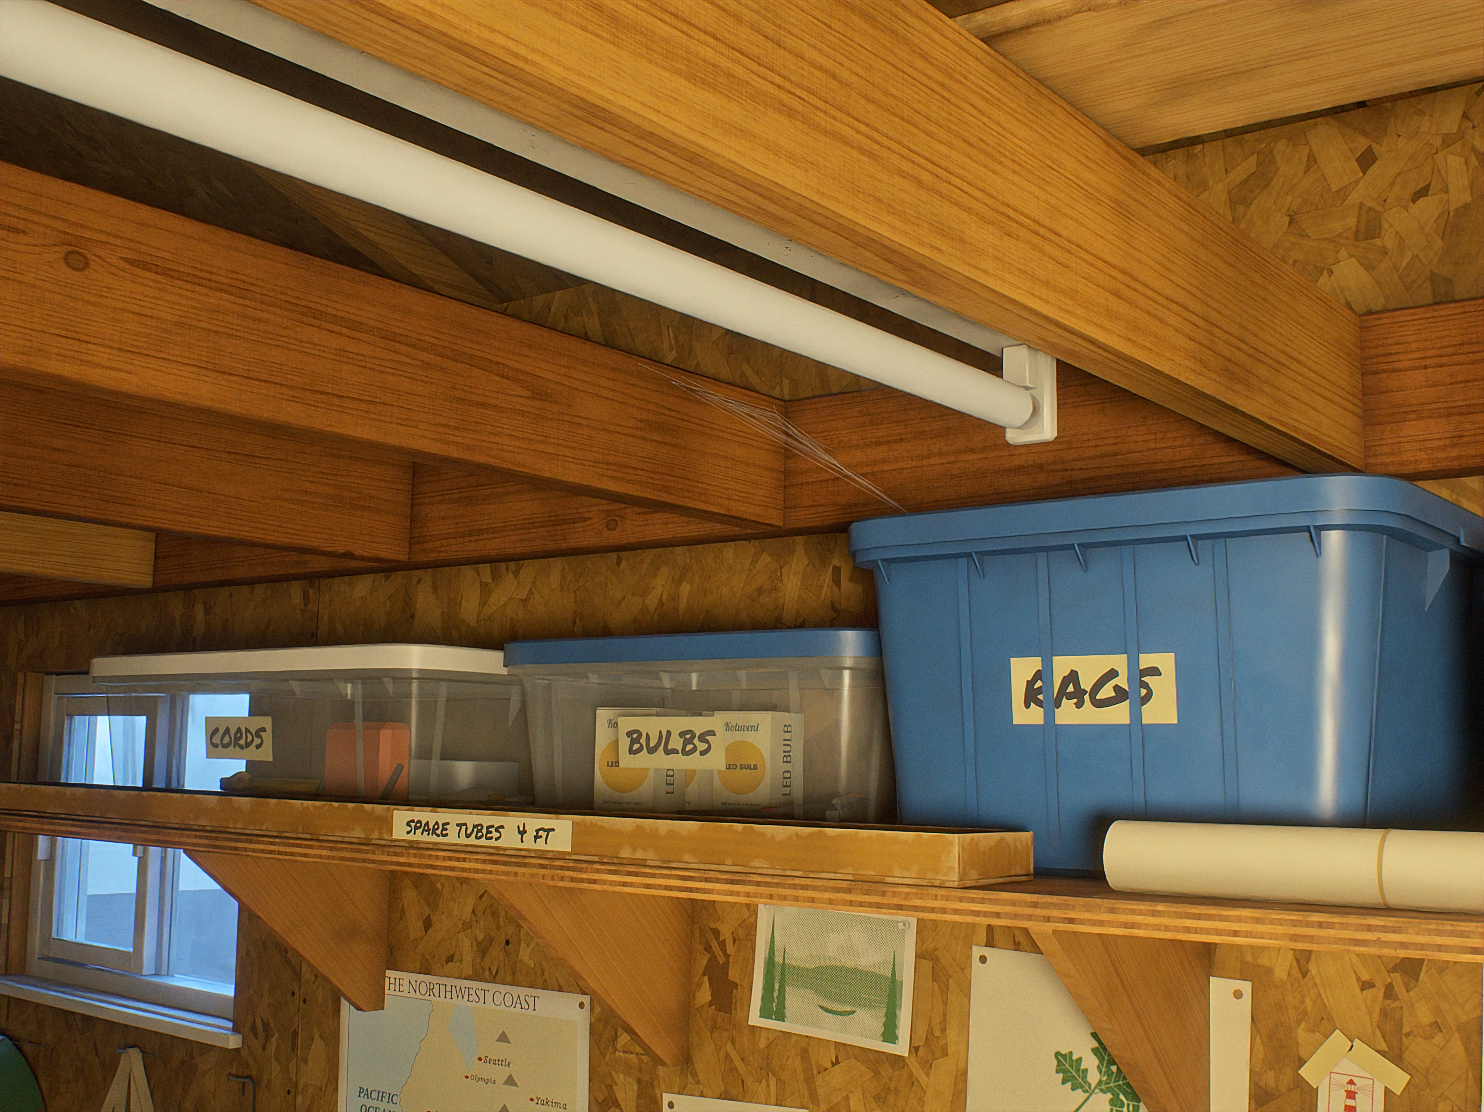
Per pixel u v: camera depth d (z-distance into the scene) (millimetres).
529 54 582
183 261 1155
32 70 491
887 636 1169
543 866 1165
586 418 1480
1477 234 1336
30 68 490
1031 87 895
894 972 1606
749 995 1716
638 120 629
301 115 564
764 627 1760
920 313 931
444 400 1345
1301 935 822
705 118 661
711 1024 1743
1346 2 801
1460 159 1351
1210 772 1007
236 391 1184
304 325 1237
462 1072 1973
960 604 1125
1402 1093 1293
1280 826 888
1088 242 939
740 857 1063
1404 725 1017
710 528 1775
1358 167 1406
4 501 1659
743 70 684
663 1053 1725
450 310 1356
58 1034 2569
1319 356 1258
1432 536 1011
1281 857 868
